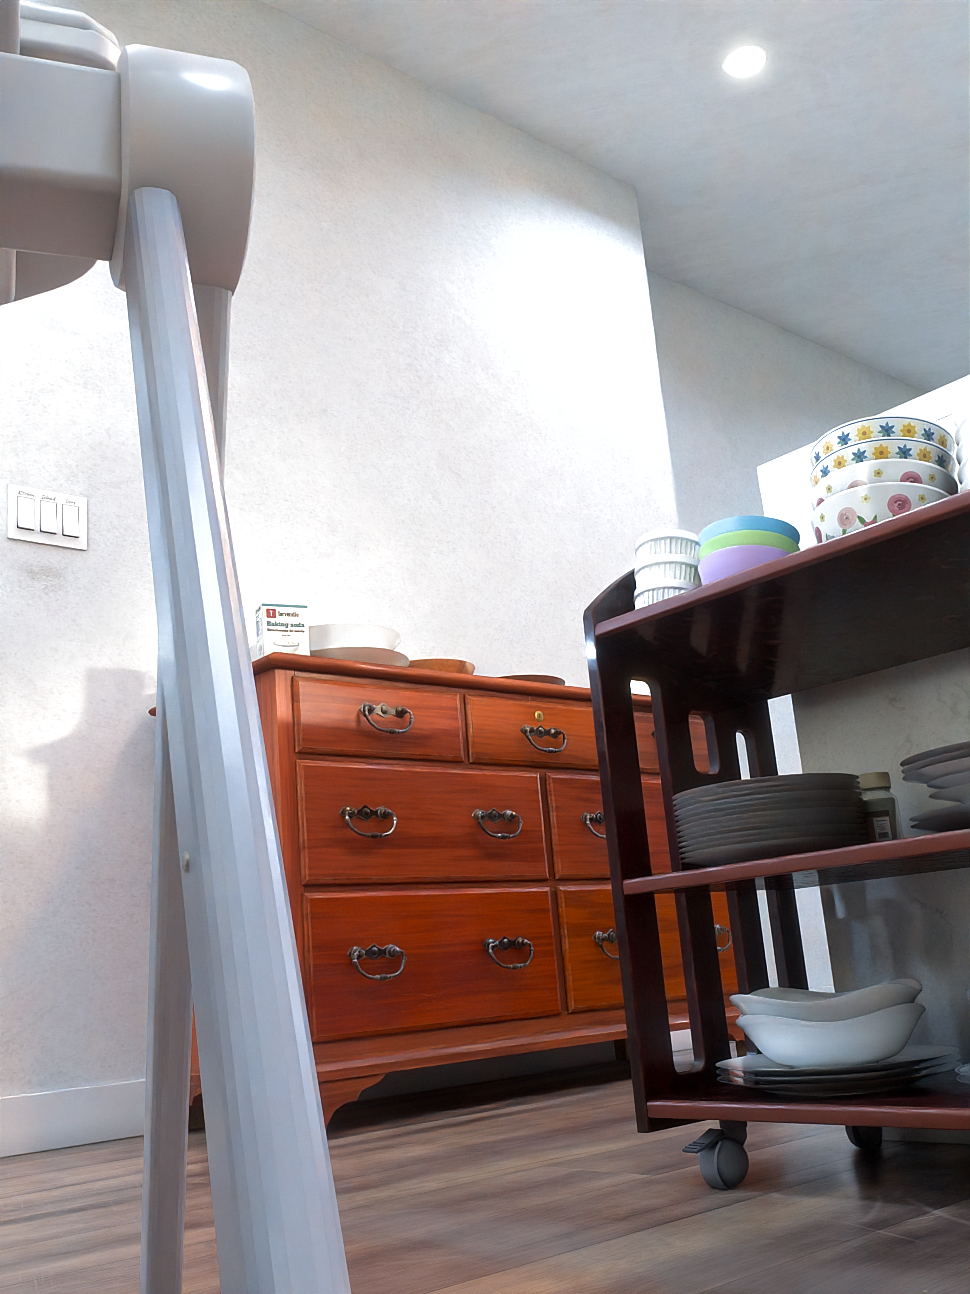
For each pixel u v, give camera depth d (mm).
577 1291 961
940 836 1159
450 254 3495
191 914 312
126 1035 2364
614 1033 2524
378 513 3090
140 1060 2370
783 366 5139
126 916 2420
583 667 3438
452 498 3268
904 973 1555
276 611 2343
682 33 3494
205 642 344
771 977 4140
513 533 3386
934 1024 1518
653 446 3892
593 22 3425
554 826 2564
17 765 2354
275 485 2905
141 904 2446
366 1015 2161
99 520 2589
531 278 3702
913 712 1581
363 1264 1114
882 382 5668
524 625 3328
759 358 5033
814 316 5131
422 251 3423
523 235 3727
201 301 555
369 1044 2162
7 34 630
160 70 516
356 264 3248
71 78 523
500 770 2515
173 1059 670
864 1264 969
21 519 2469
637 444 3841
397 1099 2617
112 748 2486
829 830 1349
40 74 518
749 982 1557
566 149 3949
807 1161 1452
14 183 509
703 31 3493
